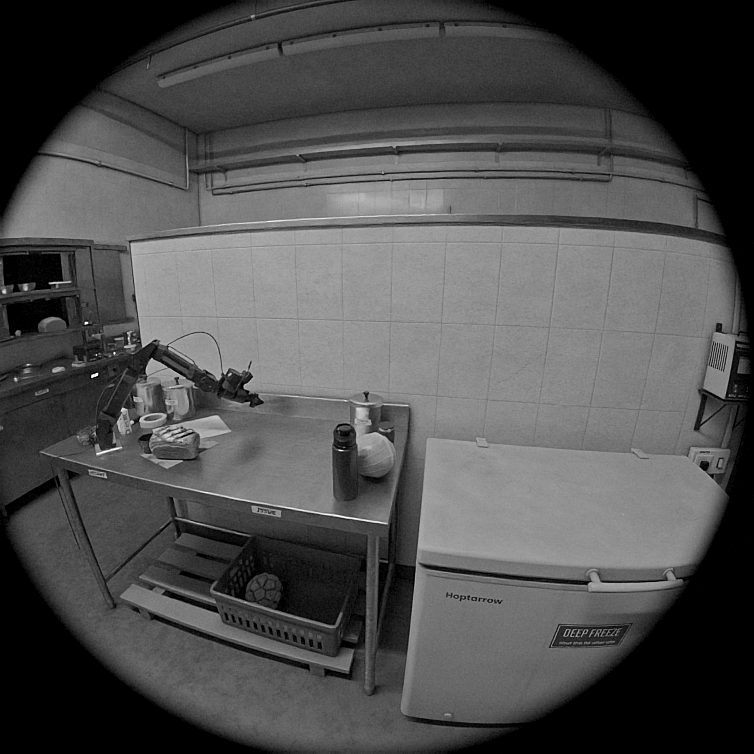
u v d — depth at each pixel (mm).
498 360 1296
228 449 1229
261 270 1417
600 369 1217
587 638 747
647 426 1224
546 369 1264
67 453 1144
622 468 1072
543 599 744
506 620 783
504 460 1156
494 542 779
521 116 3324
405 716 1029
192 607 1358
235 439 1309
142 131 3286
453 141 3369
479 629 808
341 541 1686
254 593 1334
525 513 879
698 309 1077
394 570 1585
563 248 1146
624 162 3193
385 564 1664
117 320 3276
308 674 1190
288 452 1213
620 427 1250
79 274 2811
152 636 1283
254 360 1533
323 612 1370
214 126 3945
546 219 1125
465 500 943
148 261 1530
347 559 1450
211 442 1277
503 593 763
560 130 3270
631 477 1015
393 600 1542
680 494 898
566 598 731
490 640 810
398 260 1285
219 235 1419
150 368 1683
